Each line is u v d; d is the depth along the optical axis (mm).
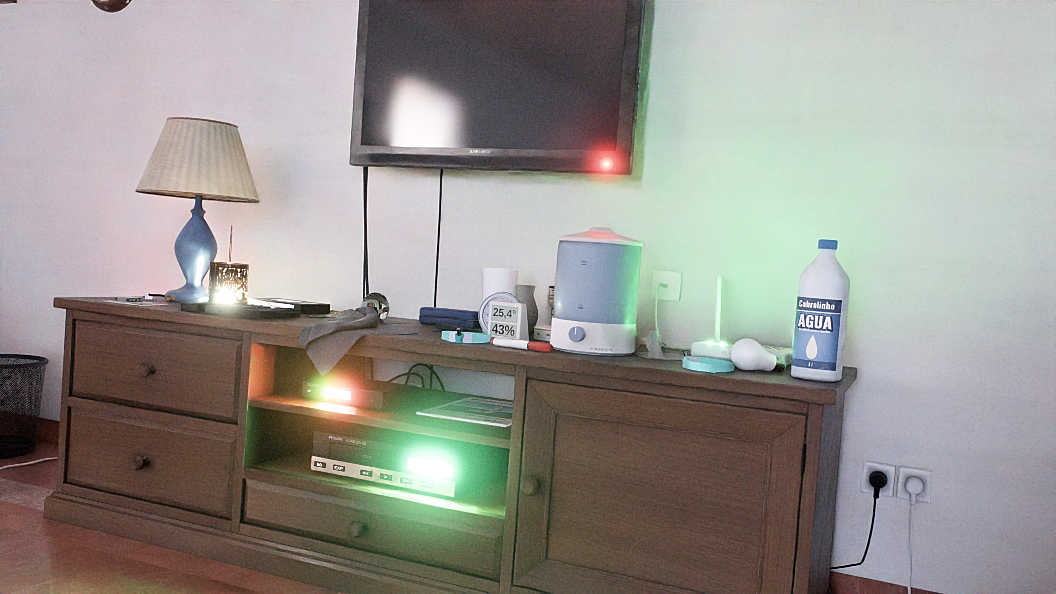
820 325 1603
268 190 2668
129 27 2876
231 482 2045
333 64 2571
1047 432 1877
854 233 2020
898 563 1993
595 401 1697
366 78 2368
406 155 2322
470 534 1801
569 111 2142
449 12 2267
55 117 3010
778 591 1567
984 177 1917
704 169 2152
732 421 1596
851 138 2021
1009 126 1898
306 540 1958
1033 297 1884
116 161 2906
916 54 1967
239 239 2713
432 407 2037
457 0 2258
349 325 1904
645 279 2213
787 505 1558
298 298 2629
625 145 2089
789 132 2073
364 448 1964
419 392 2270
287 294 2645
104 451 2194
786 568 1559
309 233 2611
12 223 3097
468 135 2250
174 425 2114
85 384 2217
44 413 3047
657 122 2196
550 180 2310
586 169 2127
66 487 2244
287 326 1948
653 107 2200
